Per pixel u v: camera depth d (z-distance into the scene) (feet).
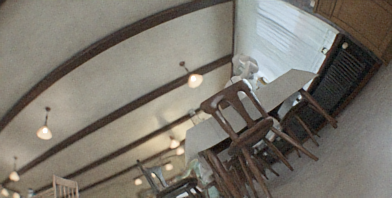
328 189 1.057
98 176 16.301
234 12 8.441
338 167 1.290
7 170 6.929
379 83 1.966
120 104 10.472
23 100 5.359
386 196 0.295
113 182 19.714
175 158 23.619
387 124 0.797
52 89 6.689
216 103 3.622
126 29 6.722
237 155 3.772
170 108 13.768
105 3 5.596
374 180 0.506
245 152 3.098
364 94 2.922
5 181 6.910
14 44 3.785
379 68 2.808
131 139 14.166
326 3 2.955
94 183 16.965
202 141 3.619
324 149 2.698
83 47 6.424
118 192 19.259
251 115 3.851
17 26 3.451
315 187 1.385
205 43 10.447
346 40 3.887
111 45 6.853
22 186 9.435
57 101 7.354
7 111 5.101
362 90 3.673
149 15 7.196
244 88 3.749
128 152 15.599
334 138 2.685
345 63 3.945
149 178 4.493
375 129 1.024
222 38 10.837
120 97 10.044
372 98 1.905
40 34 4.549
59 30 5.092
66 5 4.567
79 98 8.227
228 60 12.236
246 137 3.153
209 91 14.885
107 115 10.397
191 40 9.709
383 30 1.702
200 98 14.978
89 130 9.892
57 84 6.729
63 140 9.550
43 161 8.973
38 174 10.055
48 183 11.917
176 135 18.037
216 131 3.766
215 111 3.603
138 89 10.409
